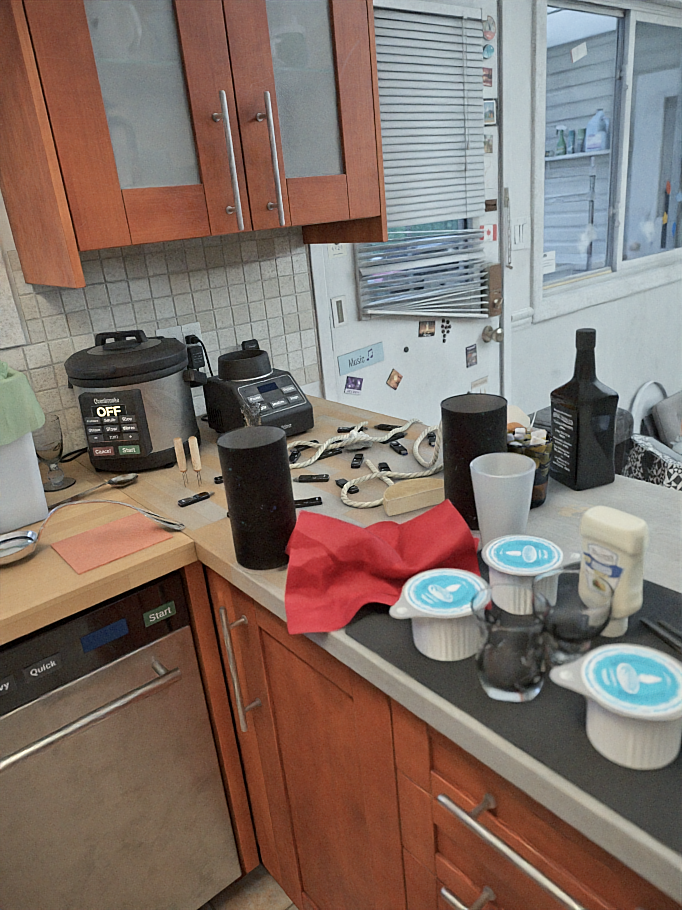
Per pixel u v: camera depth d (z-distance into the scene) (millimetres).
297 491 1254
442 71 2020
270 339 1873
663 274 3210
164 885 1280
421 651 774
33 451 1196
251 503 940
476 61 2103
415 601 755
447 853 828
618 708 575
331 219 1514
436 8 1939
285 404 1517
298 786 1147
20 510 1200
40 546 1135
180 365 1415
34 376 1495
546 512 1082
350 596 901
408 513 1124
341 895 1144
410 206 2061
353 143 1506
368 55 1479
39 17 1066
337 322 2017
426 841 846
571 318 2818
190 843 1299
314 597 901
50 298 1480
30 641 1002
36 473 1206
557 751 623
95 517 1227
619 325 3081
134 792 1187
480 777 726
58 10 1081
